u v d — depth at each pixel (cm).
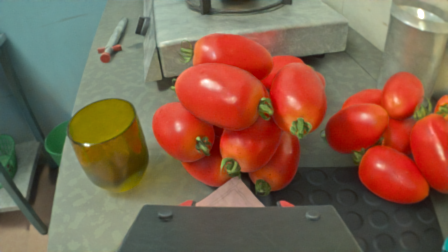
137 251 10.3
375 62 53.4
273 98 27.2
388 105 31.6
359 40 60.4
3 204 110.2
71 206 33.7
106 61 59.4
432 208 28.9
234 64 29.1
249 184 34.8
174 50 45.8
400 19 36.2
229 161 28.1
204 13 50.7
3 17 104.4
